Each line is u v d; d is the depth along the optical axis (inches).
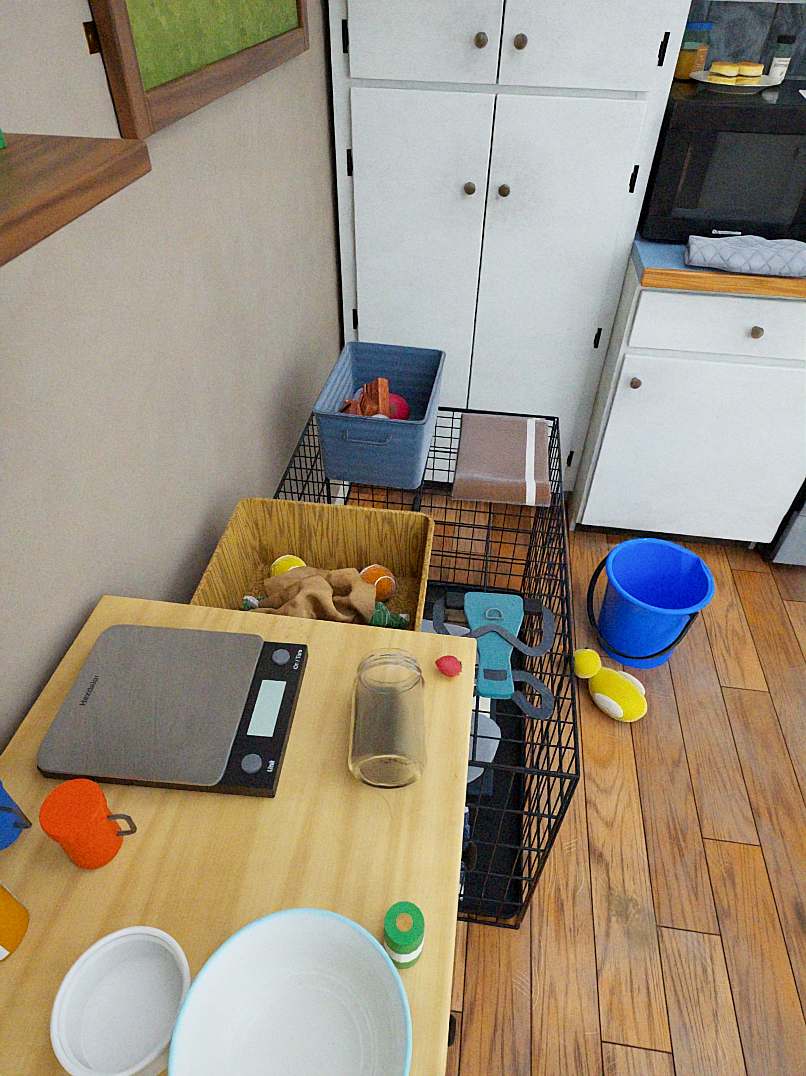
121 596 34.05
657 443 73.16
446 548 85.09
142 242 32.46
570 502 89.39
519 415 62.73
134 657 26.82
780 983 50.48
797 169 59.33
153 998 19.15
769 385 66.95
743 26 67.33
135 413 33.51
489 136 61.10
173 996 19.20
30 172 14.81
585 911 53.93
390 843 22.74
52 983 19.57
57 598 28.63
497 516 89.90
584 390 77.81
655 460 74.66
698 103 56.93
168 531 38.65
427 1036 18.81
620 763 63.57
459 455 56.49
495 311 72.08
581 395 77.48
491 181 63.59
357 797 23.92
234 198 43.11
